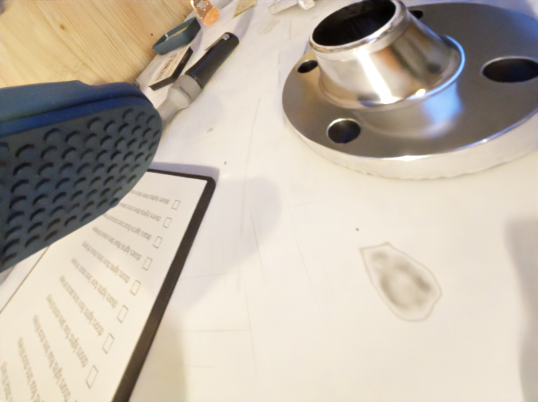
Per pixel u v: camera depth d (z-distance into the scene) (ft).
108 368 0.523
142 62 2.505
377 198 0.470
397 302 0.360
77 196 0.192
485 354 0.290
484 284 0.326
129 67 2.382
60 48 2.018
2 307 0.940
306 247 0.481
